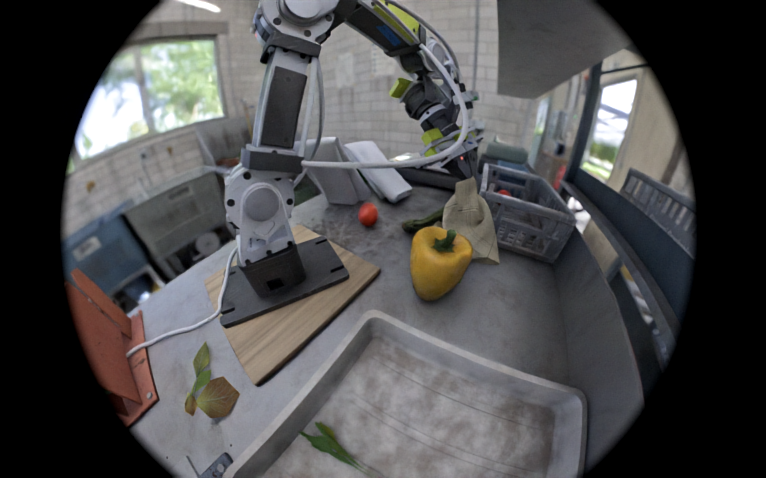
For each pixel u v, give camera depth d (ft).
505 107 2.976
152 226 2.611
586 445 0.191
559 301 0.782
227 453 0.286
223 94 4.286
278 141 0.566
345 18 0.464
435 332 0.736
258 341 0.639
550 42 0.572
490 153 2.455
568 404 0.344
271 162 0.566
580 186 1.238
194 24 2.281
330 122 5.468
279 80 0.465
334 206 1.735
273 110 0.505
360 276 0.965
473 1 2.002
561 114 7.475
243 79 4.503
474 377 0.545
